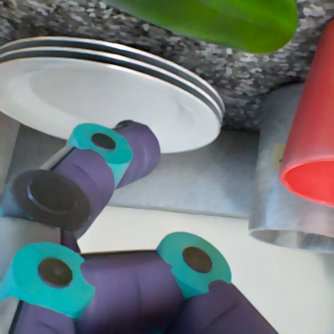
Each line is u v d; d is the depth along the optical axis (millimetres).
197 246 113
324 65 335
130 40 427
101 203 134
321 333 497
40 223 111
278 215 416
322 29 369
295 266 520
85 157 135
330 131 307
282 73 436
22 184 117
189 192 562
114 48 408
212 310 103
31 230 109
